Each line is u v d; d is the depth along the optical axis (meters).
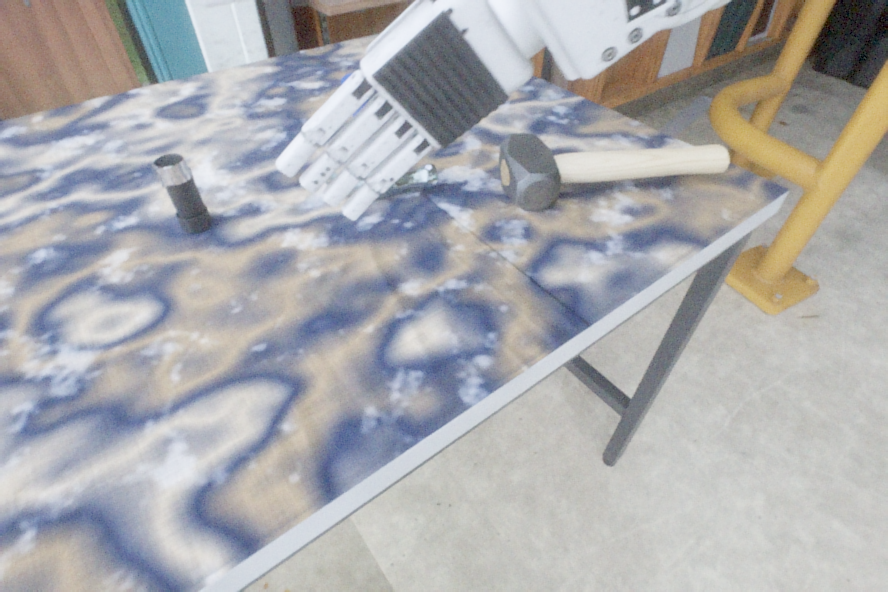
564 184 0.569
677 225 0.513
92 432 0.339
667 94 2.367
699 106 2.409
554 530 0.978
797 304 1.433
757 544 0.958
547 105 0.725
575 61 0.258
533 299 0.434
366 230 0.505
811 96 2.516
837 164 1.175
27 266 0.464
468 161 0.606
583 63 0.258
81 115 0.700
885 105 1.056
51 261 0.469
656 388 0.838
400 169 0.352
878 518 0.992
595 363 1.277
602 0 0.232
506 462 1.081
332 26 1.331
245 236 0.498
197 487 0.312
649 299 0.470
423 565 0.931
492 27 0.277
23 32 0.767
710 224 0.515
